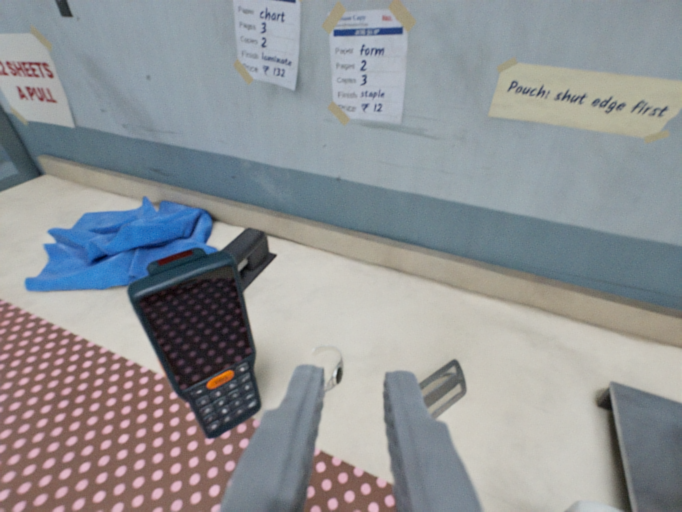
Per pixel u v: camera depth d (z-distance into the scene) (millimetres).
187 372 262
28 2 547
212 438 323
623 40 303
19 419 342
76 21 530
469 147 404
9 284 496
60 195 702
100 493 293
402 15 358
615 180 364
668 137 328
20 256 547
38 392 365
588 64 322
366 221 521
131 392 366
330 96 436
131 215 637
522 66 342
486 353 408
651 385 376
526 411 353
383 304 469
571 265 433
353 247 536
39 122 711
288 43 420
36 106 685
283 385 374
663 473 280
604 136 347
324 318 449
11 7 567
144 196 628
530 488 299
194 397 282
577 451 323
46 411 349
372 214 510
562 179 383
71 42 558
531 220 422
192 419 343
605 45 310
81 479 302
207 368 273
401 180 461
